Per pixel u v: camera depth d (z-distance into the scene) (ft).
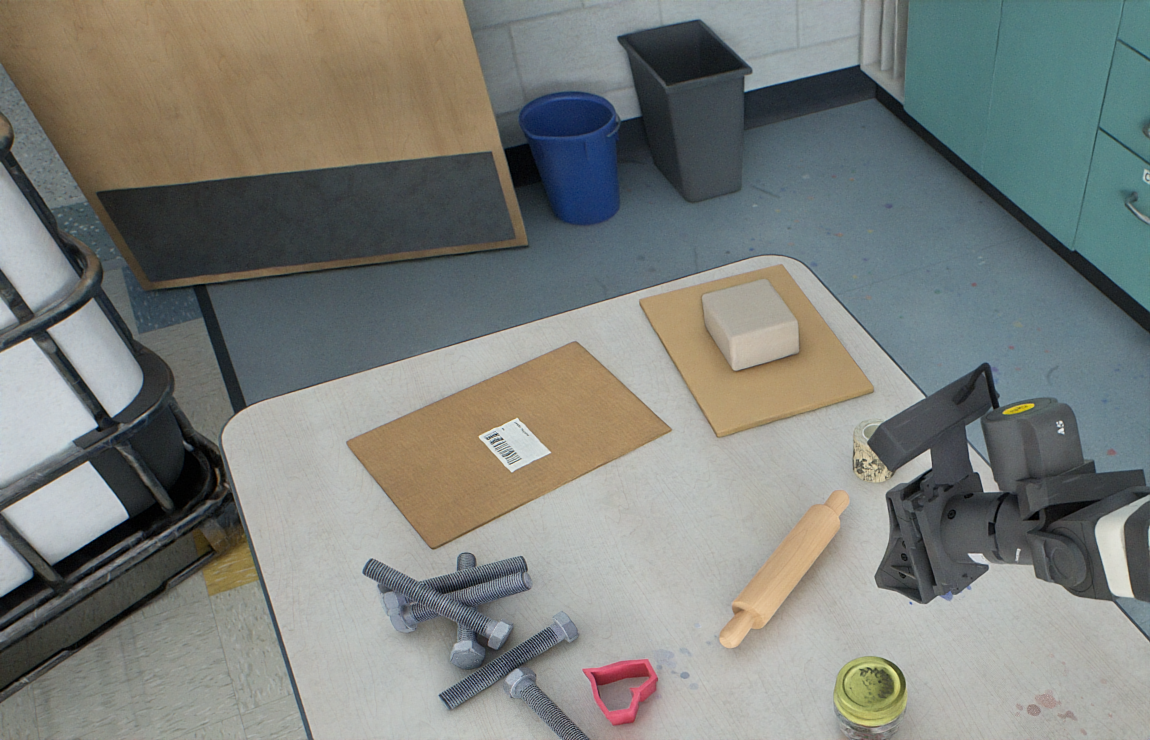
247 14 6.687
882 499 3.592
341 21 6.849
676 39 8.661
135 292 7.963
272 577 3.316
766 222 8.753
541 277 8.209
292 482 3.571
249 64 6.910
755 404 3.827
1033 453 2.309
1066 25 7.080
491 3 7.889
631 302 4.227
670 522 3.502
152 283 7.891
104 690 5.793
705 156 8.594
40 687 5.795
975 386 2.515
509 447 3.685
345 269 8.207
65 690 5.787
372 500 3.529
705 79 8.048
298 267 8.078
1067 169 7.662
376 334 7.731
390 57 7.088
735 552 3.429
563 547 3.423
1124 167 7.138
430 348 7.649
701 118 8.313
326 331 7.738
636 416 3.799
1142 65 6.631
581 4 8.209
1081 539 2.202
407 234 8.085
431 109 7.416
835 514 3.391
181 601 6.183
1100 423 7.337
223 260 7.886
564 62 8.459
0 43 6.480
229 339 7.654
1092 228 7.681
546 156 8.137
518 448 3.683
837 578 3.372
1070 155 7.572
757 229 8.687
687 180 8.698
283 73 7.002
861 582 3.365
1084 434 7.264
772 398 3.849
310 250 7.993
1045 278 8.370
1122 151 7.093
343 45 6.961
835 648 3.203
